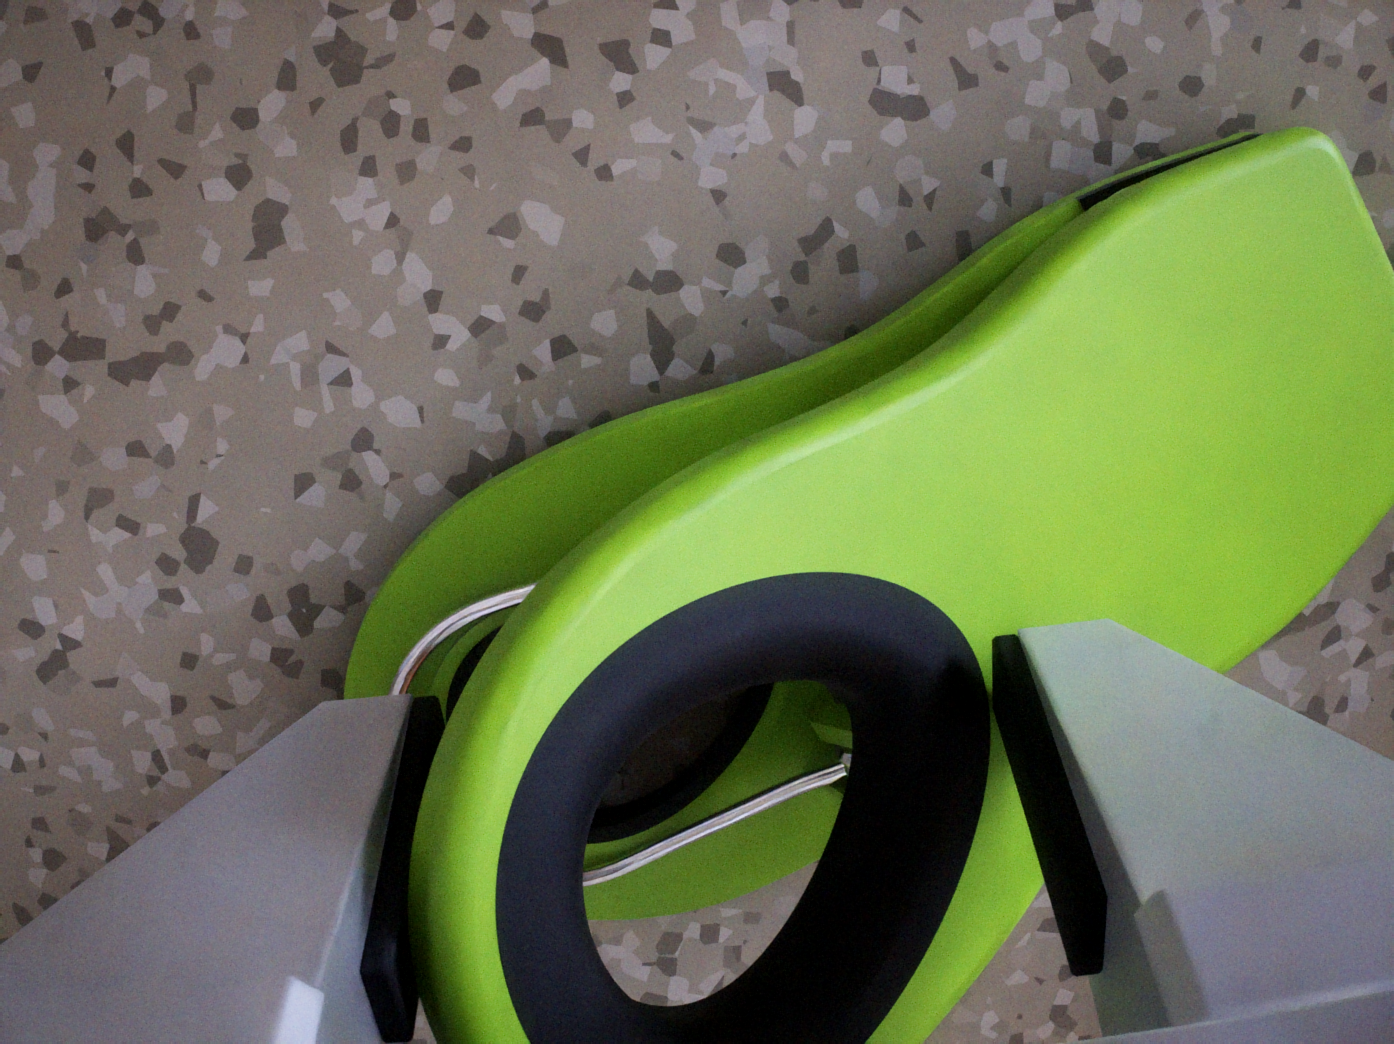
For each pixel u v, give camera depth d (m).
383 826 0.106
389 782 0.109
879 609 0.116
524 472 0.140
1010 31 0.144
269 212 0.144
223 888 0.096
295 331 0.147
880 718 0.119
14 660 0.153
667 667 0.106
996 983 0.170
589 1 0.141
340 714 0.118
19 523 0.150
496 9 0.140
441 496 0.152
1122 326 0.126
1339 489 0.136
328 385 0.148
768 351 0.150
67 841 0.159
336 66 0.141
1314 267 0.133
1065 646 0.114
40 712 0.155
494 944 0.097
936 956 0.118
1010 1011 0.171
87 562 0.151
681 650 0.107
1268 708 0.102
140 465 0.149
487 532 0.142
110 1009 0.082
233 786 0.109
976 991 0.170
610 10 0.141
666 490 0.111
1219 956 0.076
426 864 0.098
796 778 0.142
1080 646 0.114
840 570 0.114
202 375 0.147
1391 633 0.163
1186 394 0.129
